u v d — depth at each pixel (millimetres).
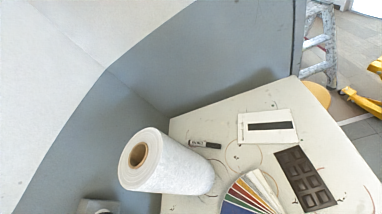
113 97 429
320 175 219
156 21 323
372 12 1145
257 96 403
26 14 249
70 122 289
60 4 271
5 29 209
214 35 355
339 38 1279
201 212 296
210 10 304
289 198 227
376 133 727
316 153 243
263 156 298
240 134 359
